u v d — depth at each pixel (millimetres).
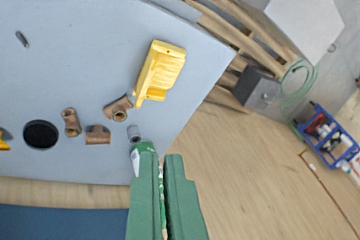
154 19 312
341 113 3128
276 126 2301
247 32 1322
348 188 2321
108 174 557
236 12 1128
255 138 1607
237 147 1304
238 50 1371
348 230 1307
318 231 1050
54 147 418
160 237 72
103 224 489
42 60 284
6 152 370
